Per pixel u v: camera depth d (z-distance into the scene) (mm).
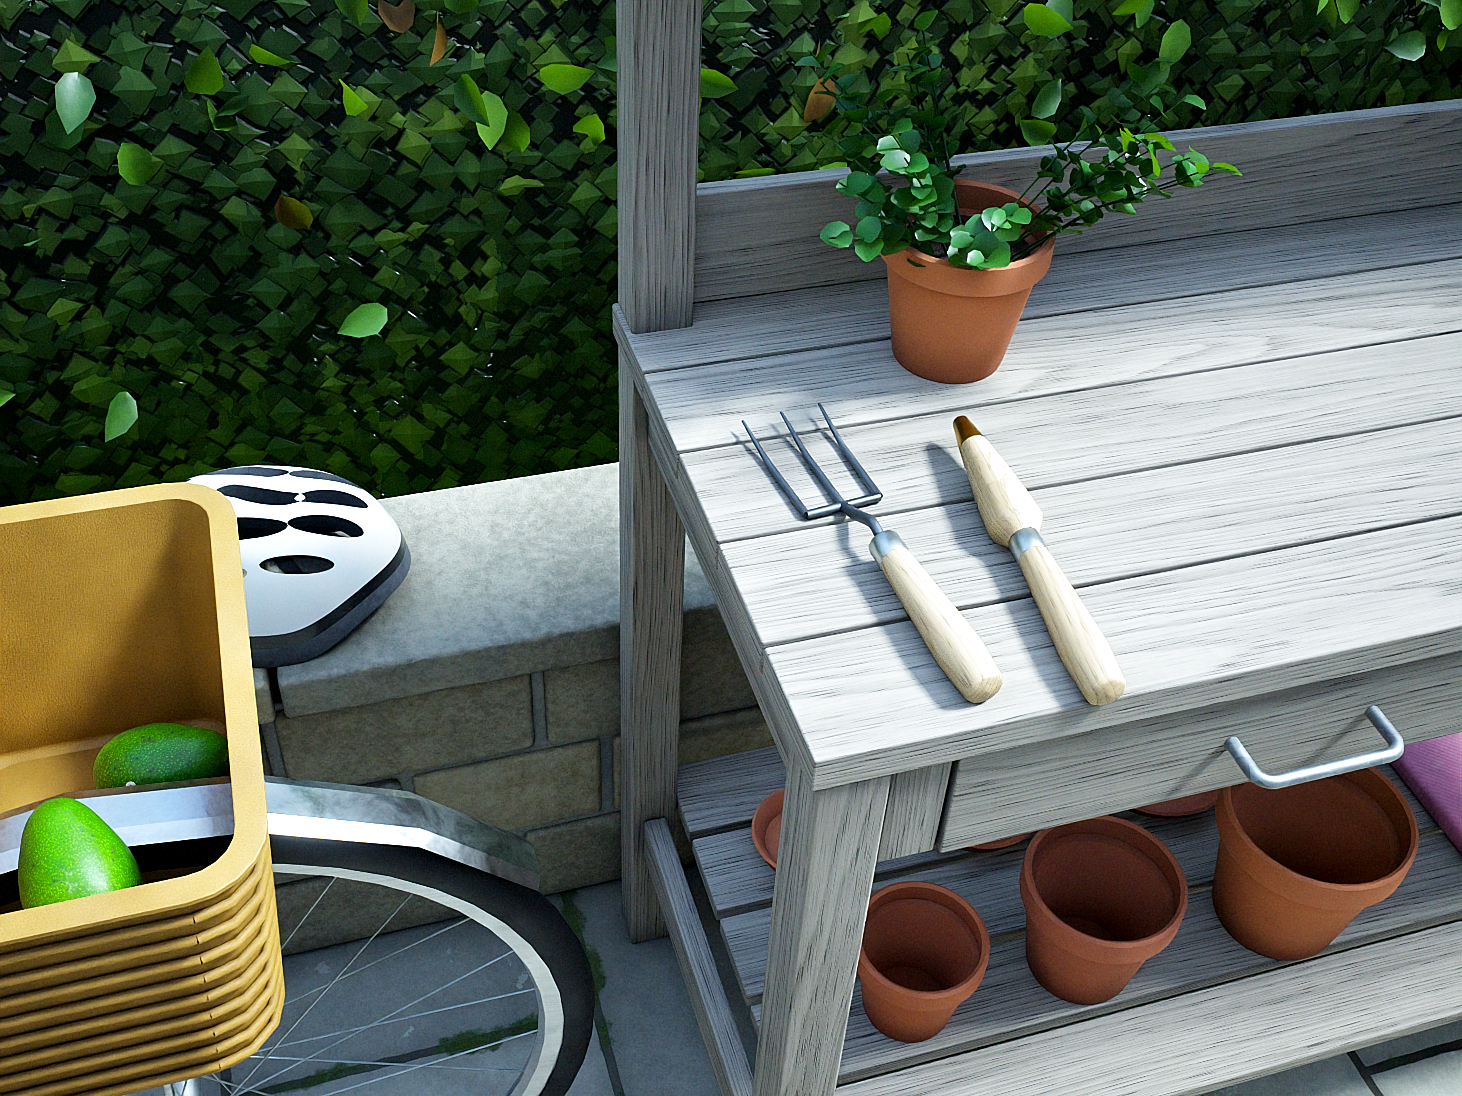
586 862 1793
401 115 1714
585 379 2044
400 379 1939
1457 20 2056
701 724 1688
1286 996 1480
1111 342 1230
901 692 937
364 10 1610
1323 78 2054
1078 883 1502
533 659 1521
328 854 1084
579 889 1833
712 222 1197
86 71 1587
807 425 1131
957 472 1098
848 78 1143
